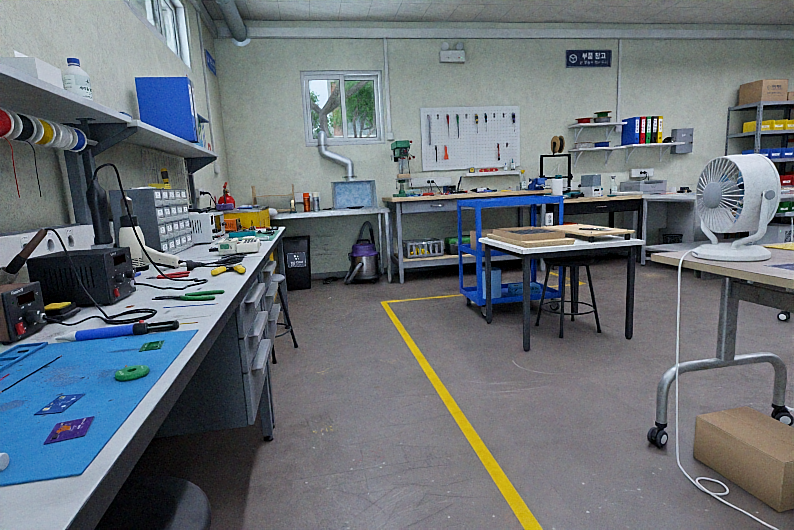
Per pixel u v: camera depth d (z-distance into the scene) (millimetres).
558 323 3270
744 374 2301
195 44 3944
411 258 4974
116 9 2268
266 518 1454
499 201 3352
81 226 1572
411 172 5382
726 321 1702
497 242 2993
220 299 1106
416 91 5245
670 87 5780
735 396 2082
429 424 1976
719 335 1723
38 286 908
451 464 1685
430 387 2339
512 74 5406
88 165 1720
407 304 4020
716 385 2198
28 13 1520
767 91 5594
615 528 1338
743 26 5822
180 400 1381
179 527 720
